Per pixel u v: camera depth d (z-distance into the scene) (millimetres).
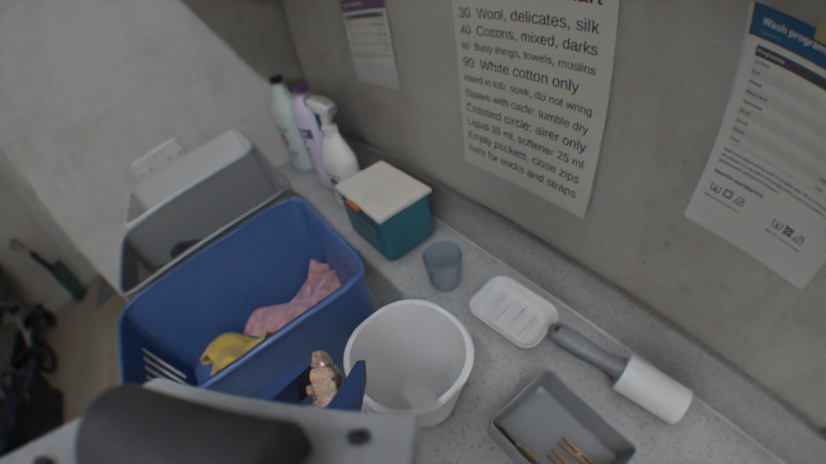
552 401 383
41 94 392
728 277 255
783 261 193
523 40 309
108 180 614
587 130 315
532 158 400
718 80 183
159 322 409
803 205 160
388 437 84
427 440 375
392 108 599
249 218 481
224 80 718
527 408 382
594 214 373
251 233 463
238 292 488
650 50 217
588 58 266
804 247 170
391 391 389
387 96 588
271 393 134
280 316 463
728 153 204
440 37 403
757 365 251
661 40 204
